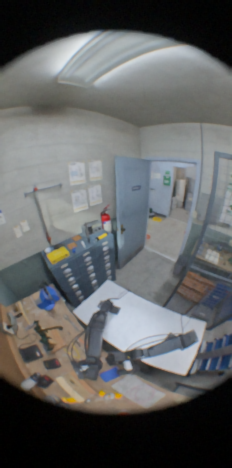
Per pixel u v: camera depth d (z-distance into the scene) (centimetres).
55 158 101.7
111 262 167.6
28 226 102.9
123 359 26.6
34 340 40.8
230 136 75.0
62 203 126.3
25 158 78.9
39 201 98.8
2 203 75.6
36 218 107.9
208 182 132.2
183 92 46.6
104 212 165.2
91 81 39.2
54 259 102.9
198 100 49.9
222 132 81.3
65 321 63.4
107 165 154.4
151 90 56.4
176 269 189.4
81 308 76.6
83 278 134.4
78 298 138.1
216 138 93.3
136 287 183.1
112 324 64.7
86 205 151.5
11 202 82.8
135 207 195.7
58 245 128.8
